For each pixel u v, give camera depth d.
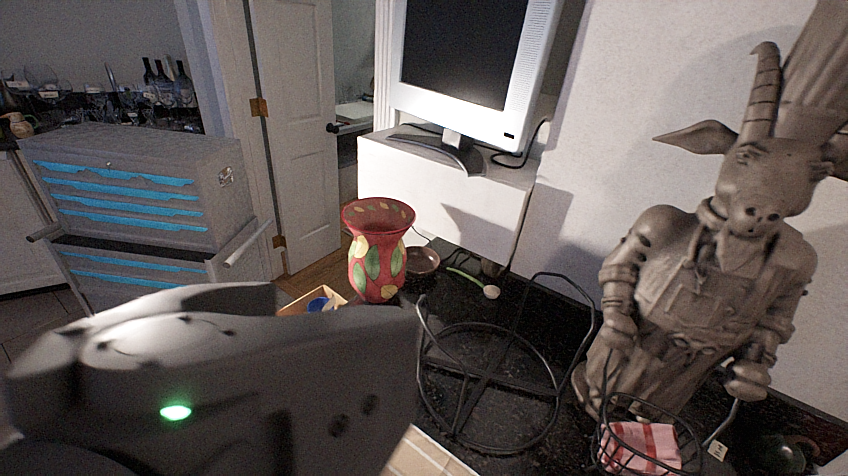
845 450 0.586
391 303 0.873
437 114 0.836
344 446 0.128
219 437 0.095
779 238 0.440
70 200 1.213
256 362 0.103
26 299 1.921
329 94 1.999
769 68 0.402
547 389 0.685
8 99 1.714
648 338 0.534
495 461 0.577
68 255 1.271
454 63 0.764
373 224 0.850
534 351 0.769
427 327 0.534
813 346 0.572
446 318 0.846
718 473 0.593
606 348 0.619
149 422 0.090
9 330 1.742
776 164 0.392
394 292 0.835
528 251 0.815
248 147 1.773
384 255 0.771
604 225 0.692
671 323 0.501
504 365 0.743
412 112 0.900
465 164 0.790
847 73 0.353
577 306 0.774
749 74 0.495
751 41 0.481
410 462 0.563
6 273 1.746
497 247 0.809
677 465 0.512
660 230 0.504
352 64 3.565
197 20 1.526
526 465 0.576
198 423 0.090
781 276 0.444
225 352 0.102
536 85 0.638
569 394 0.697
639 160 0.614
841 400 0.579
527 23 0.615
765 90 0.402
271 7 1.557
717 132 0.455
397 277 0.812
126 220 1.227
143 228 1.248
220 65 1.531
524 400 0.677
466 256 1.082
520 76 0.652
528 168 0.834
